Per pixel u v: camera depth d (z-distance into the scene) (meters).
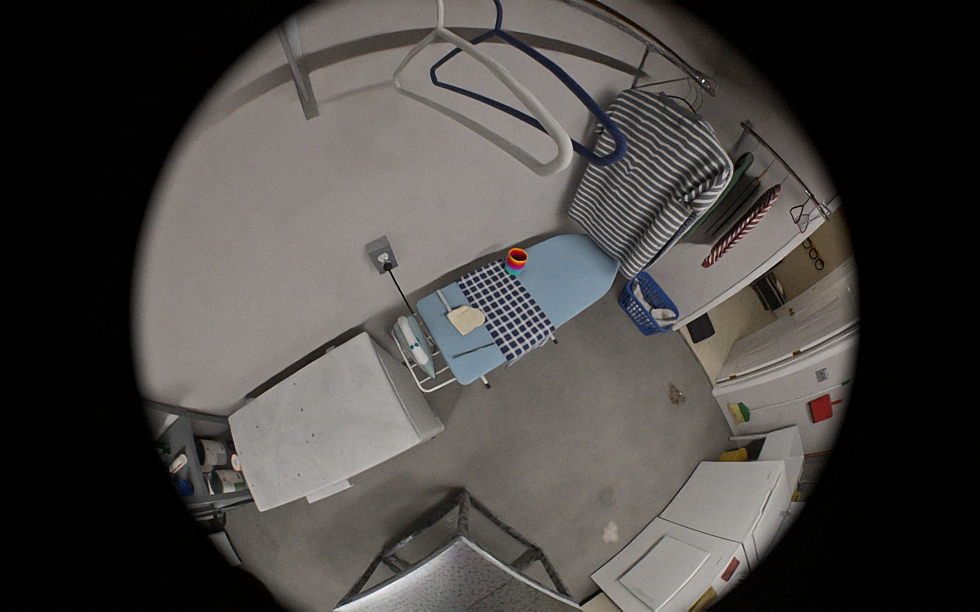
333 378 0.754
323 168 0.380
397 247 0.751
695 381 1.748
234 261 0.359
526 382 1.660
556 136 0.116
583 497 1.309
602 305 1.997
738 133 0.645
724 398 1.572
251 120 0.177
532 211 1.025
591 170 0.788
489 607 0.438
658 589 0.500
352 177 0.450
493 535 1.158
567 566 1.038
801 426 0.701
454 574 0.521
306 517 0.987
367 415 0.717
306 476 0.572
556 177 0.893
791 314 1.129
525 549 1.114
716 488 0.958
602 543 1.124
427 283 1.039
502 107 0.213
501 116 0.520
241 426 0.580
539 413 1.571
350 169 0.429
